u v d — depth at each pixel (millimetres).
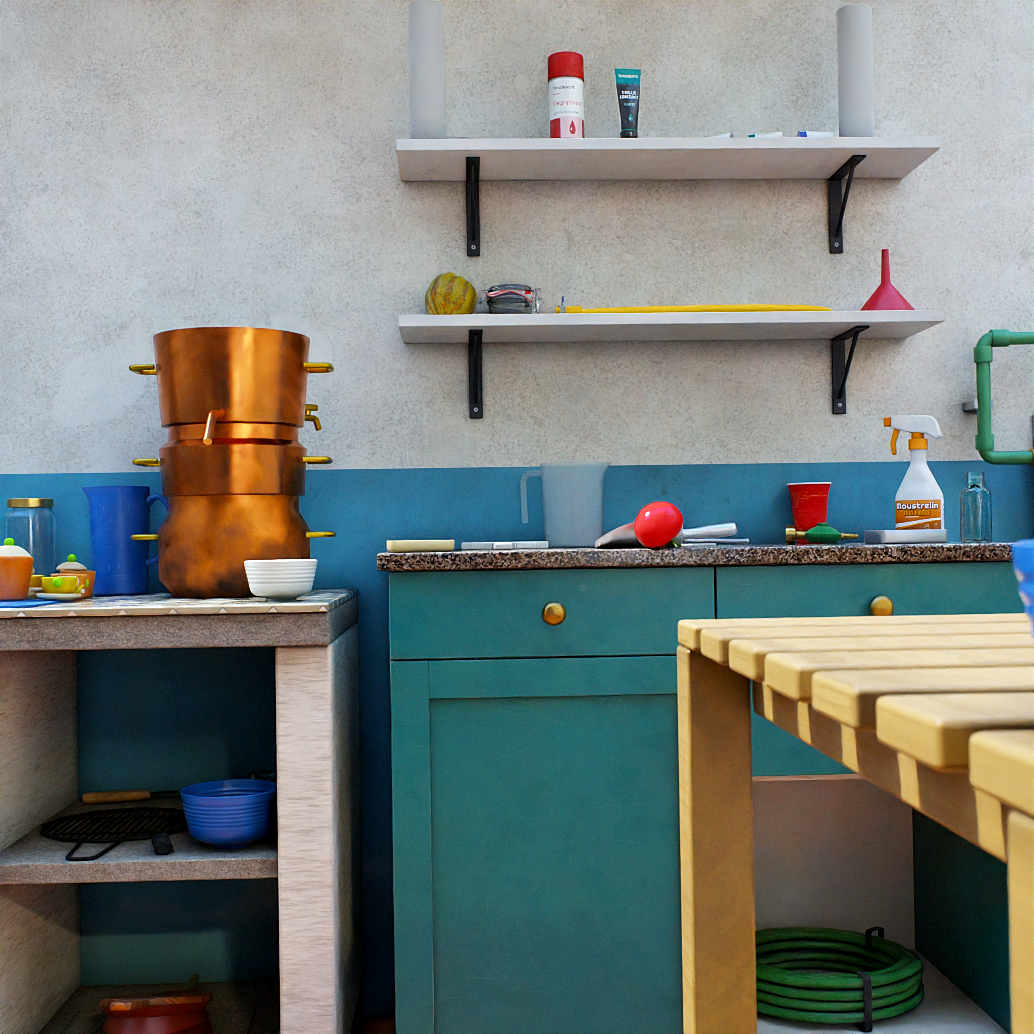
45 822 2246
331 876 1955
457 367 2503
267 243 2493
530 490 2505
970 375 2540
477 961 1961
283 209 2495
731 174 2491
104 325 2479
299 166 2497
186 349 2171
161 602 2053
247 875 1969
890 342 2535
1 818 2050
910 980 2139
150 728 2471
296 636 1938
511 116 2514
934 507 2354
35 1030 2194
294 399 2240
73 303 2477
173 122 2490
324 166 2499
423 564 1944
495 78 2514
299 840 1953
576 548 2227
